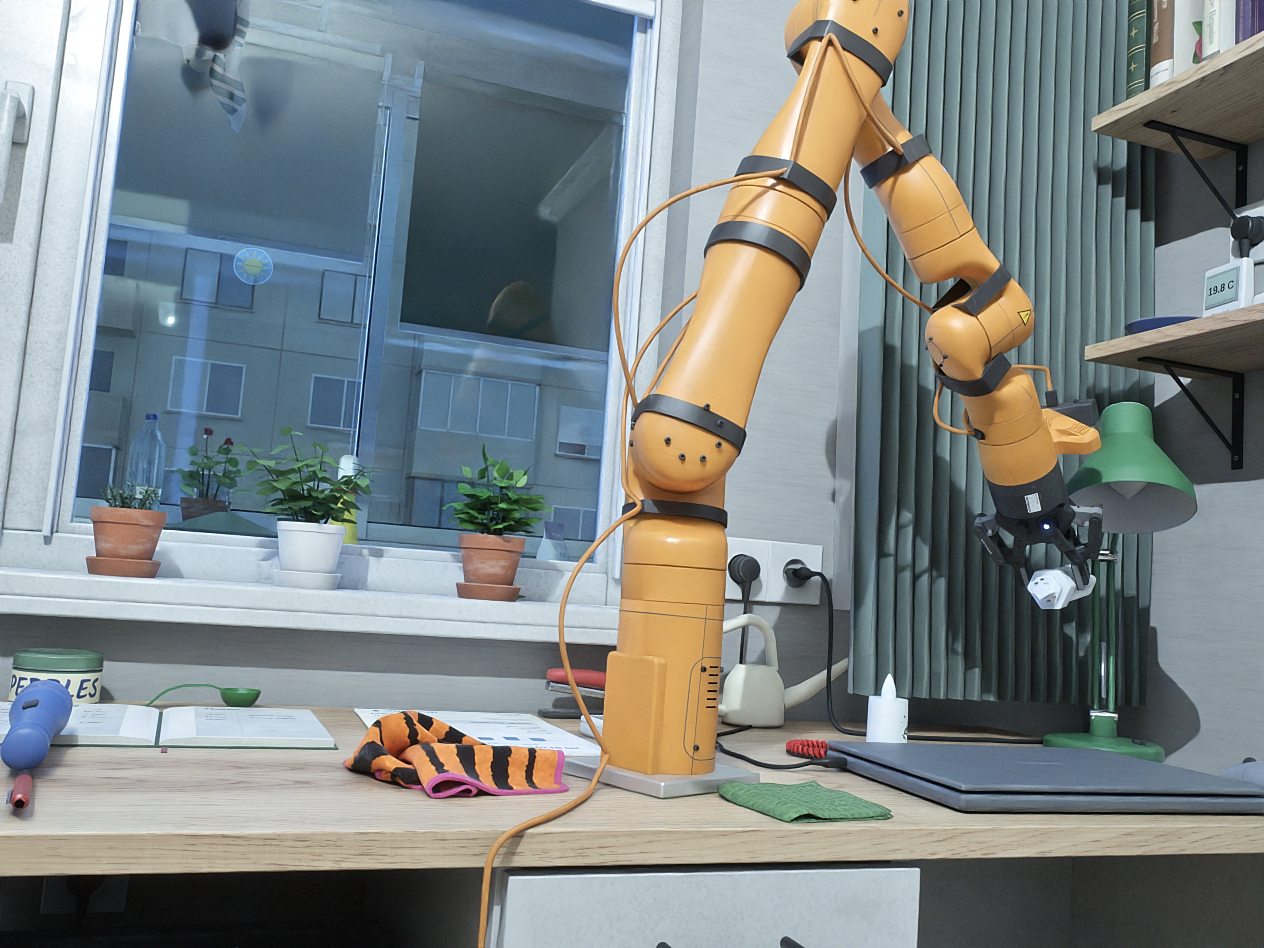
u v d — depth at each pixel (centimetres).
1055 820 89.9
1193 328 131.2
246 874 127.0
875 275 145.0
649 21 162.1
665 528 94.8
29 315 131.0
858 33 97.4
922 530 144.0
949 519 147.0
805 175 95.5
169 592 120.8
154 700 117.5
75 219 133.5
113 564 120.5
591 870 76.0
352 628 127.3
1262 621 142.2
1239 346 134.7
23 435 129.9
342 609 127.0
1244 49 128.4
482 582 135.4
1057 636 149.5
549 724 126.4
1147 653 154.9
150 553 124.0
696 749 91.7
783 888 79.6
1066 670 150.6
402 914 105.5
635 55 162.2
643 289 158.6
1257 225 146.0
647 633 92.6
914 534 145.1
